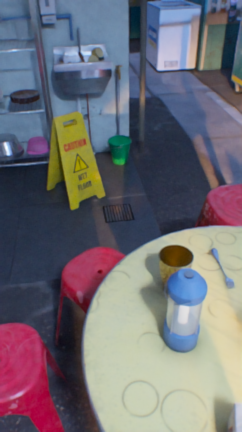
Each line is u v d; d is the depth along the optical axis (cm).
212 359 73.7
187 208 246.0
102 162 305.0
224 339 77.4
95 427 132.7
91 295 126.5
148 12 551.2
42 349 111.0
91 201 256.3
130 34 752.6
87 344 77.5
